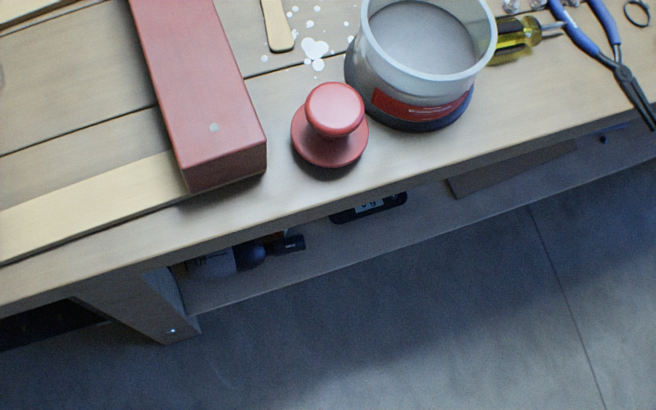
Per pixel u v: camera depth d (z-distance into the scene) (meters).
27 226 0.479
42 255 0.484
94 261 0.486
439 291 1.420
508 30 0.539
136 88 0.536
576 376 1.376
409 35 0.513
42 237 0.477
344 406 1.327
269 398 1.321
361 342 1.373
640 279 1.463
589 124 0.569
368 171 0.526
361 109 0.468
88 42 0.549
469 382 1.359
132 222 0.499
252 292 1.150
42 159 0.510
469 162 0.549
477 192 1.243
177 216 0.503
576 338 1.405
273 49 0.551
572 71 0.576
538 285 1.440
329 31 0.567
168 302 0.920
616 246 1.486
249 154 0.463
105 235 0.494
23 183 0.502
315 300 1.395
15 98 0.527
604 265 1.467
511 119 0.552
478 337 1.392
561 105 0.562
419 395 1.344
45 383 1.291
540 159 1.273
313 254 1.181
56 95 0.530
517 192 1.249
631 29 0.602
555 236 1.482
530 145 0.567
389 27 0.514
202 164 0.447
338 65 0.556
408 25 0.517
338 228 1.200
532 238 1.476
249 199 0.511
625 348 1.404
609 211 1.515
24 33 0.549
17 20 0.547
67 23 0.554
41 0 0.548
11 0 0.547
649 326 1.425
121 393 1.300
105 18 0.558
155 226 0.499
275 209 0.510
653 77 0.584
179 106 0.457
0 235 0.475
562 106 0.561
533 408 1.347
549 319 1.416
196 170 0.453
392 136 0.538
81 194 0.490
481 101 0.556
